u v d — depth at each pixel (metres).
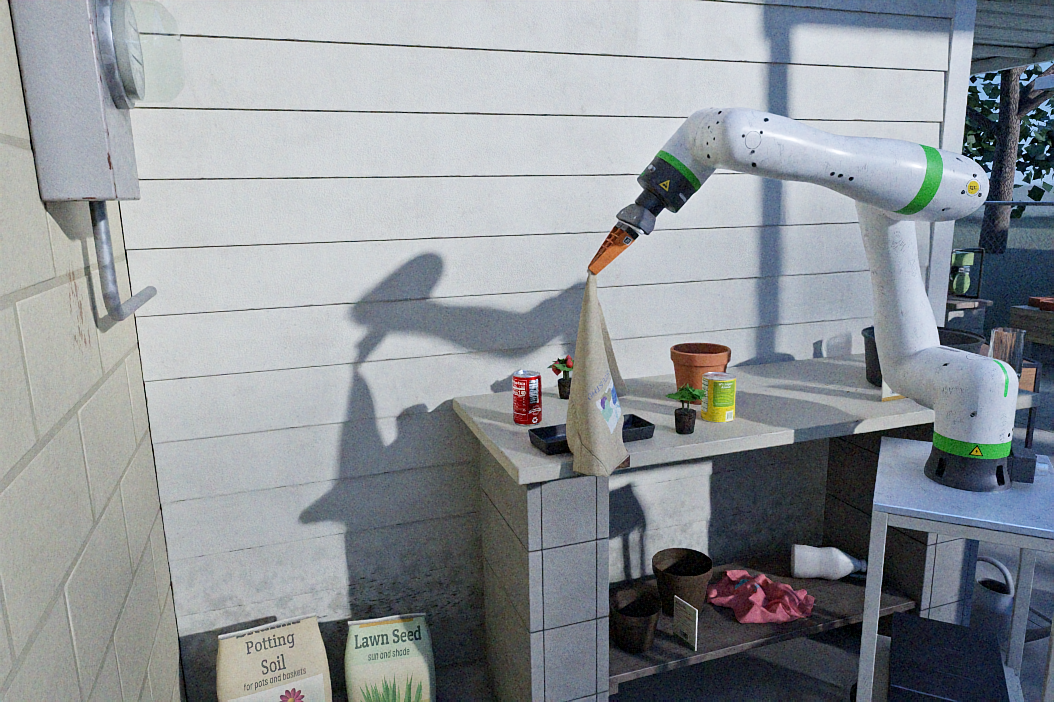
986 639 1.639
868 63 2.174
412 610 2.033
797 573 2.104
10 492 0.860
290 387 1.809
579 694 1.665
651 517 2.236
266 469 1.826
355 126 1.741
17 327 0.933
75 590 1.060
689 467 2.246
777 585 1.986
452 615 2.075
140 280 1.653
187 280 1.684
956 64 2.274
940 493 1.416
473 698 1.958
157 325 1.684
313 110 1.705
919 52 2.229
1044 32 5.063
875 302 1.587
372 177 1.778
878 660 1.734
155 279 1.662
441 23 1.757
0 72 0.955
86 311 1.262
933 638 1.647
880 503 1.376
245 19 1.619
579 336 1.411
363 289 1.817
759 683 1.996
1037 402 1.854
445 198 1.844
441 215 1.846
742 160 1.214
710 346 1.889
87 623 1.102
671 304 2.117
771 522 2.401
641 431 1.551
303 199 1.734
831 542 2.299
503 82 1.834
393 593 2.007
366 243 1.803
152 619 1.558
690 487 2.267
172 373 1.709
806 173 1.247
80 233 1.269
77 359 1.182
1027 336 5.434
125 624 1.330
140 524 1.524
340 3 1.677
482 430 1.651
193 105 1.616
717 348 1.875
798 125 1.223
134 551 1.447
